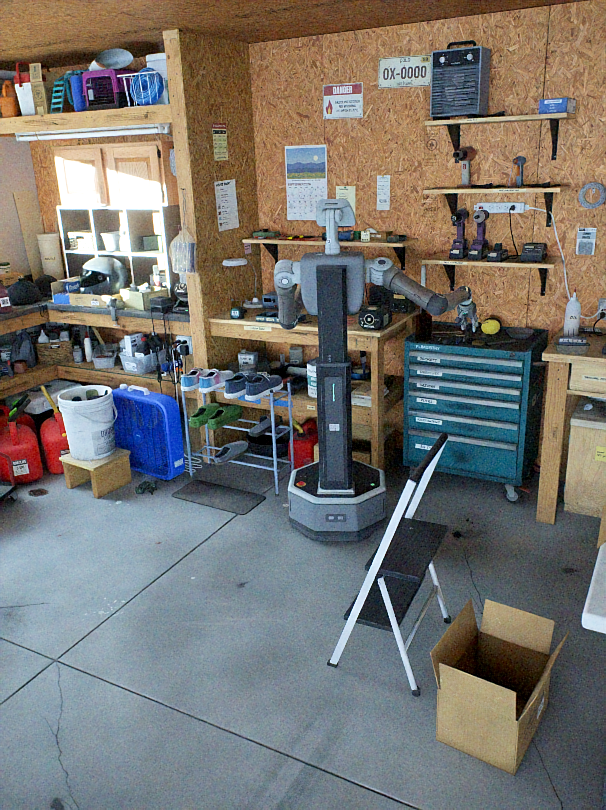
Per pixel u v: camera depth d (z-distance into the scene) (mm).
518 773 2168
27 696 2560
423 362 3747
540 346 3665
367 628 2849
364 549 3415
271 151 4300
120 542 3564
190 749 2302
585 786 2117
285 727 2374
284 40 4043
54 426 4431
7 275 4930
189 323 4240
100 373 4738
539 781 2138
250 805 2096
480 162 3745
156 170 4353
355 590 3099
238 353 4373
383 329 3716
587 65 3377
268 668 2649
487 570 3208
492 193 3765
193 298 4094
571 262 3687
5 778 2223
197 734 2360
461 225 3751
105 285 4560
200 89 3814
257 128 4296
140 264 4757
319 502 3363
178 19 3365
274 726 2380
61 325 5355
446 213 3914
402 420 4456
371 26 3757
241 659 2702
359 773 2189
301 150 4203
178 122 3770
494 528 3558
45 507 3959
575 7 3327
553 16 3380
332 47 3926
